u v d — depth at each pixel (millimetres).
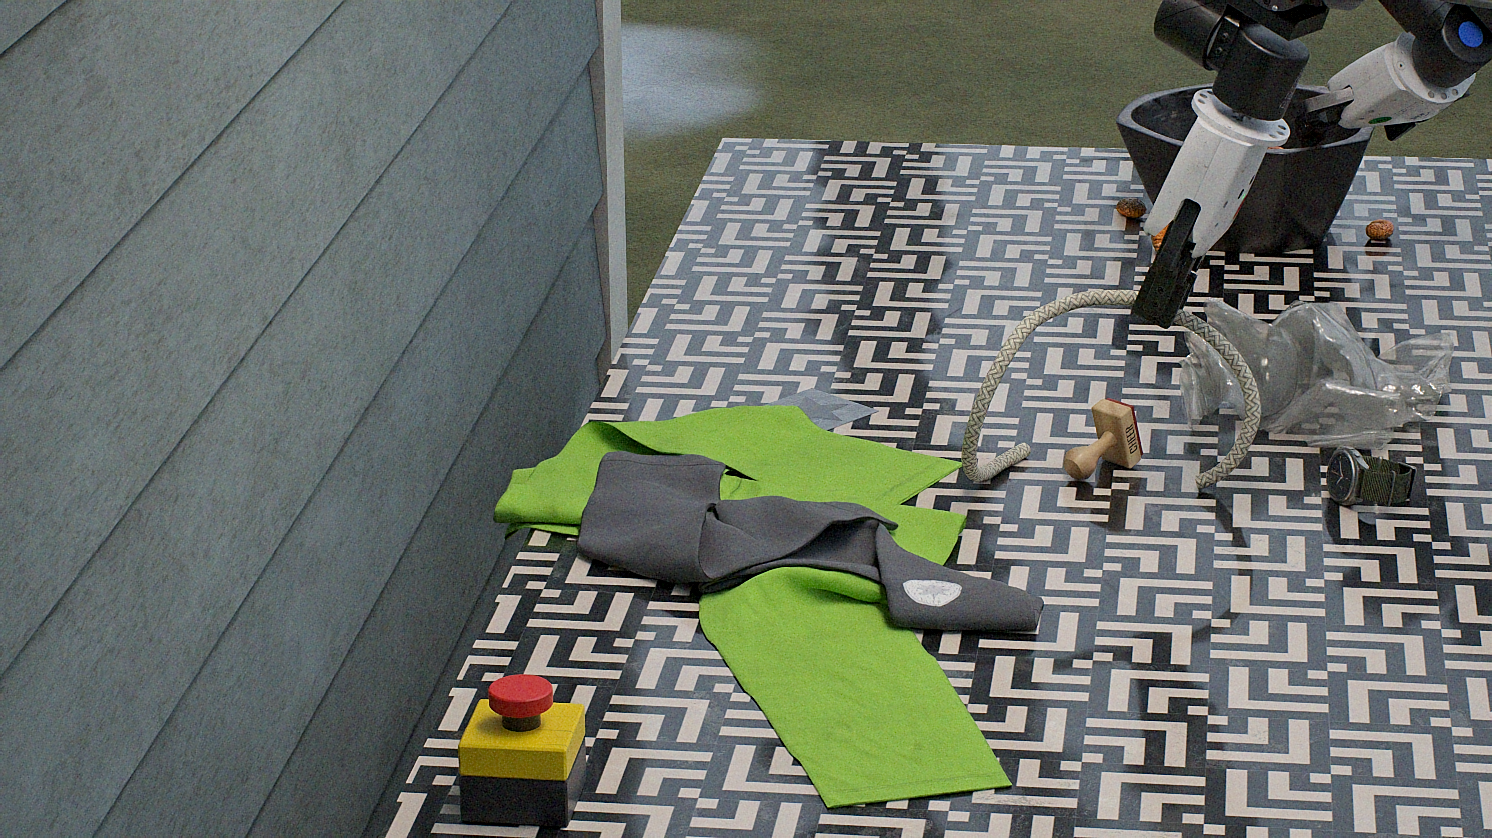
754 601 2576
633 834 2272
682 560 2615
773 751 2379
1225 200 2663
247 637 2510
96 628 2161
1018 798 2313
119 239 2147
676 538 2637
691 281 3274
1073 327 3148
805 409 2964
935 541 2686
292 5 2540
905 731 2400
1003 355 2727
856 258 3330
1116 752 2373
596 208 3862
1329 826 2273
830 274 3288
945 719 2416
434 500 3116
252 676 2517
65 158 2060
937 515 2714
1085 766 2354
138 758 2226
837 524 2681
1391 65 3162
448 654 3140
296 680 2624
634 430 2873
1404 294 3221
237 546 2449
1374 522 2732
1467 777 2334
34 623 2017
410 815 2299
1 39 1927
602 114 3824
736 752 2379
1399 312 3176
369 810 2860
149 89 2216
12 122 1978
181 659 2318
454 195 3118
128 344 2199
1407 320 3156
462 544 3210
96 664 2158
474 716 2307
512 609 2598
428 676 3067
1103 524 2734
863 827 2278
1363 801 2304
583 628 2566
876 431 2920
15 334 1968
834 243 3372
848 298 3226
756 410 2904
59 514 2065
